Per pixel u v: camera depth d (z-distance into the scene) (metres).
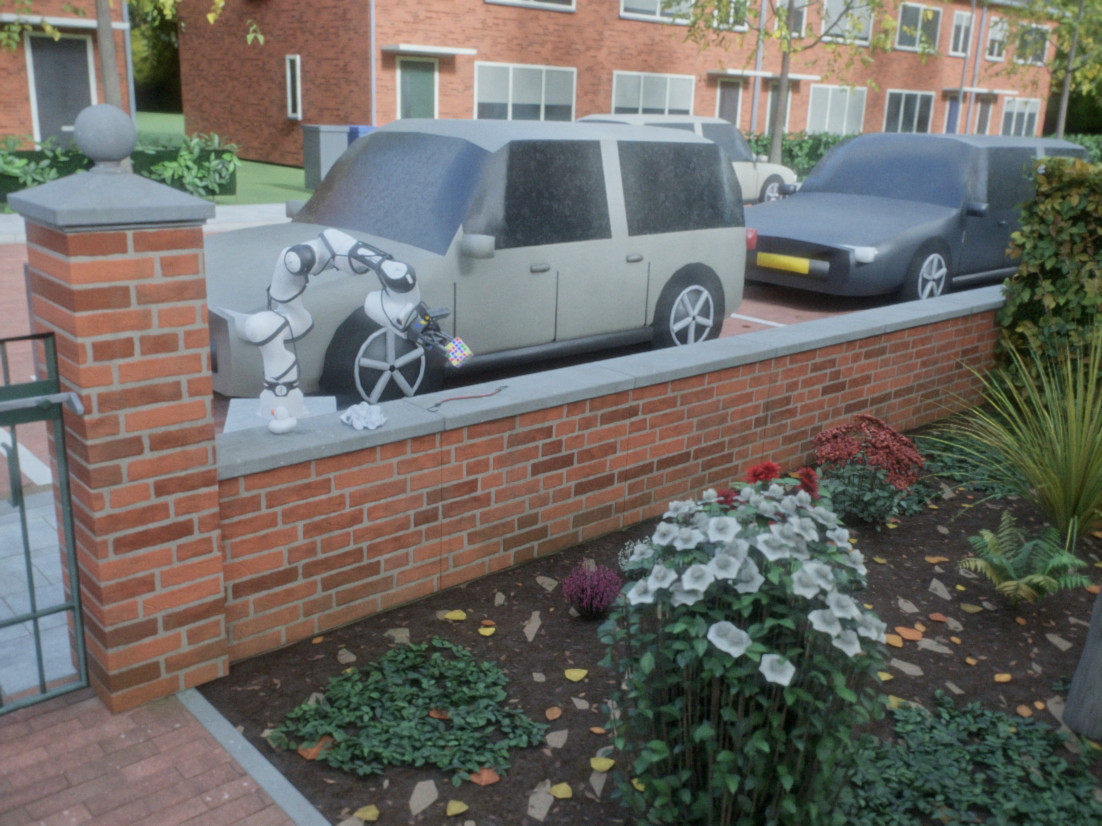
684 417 4.089
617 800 2.437
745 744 2.074
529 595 3.425
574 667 3.000
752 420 4.410
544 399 3.515
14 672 2.863
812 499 2.943
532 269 5.840
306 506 2.995
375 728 2.639
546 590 3.471
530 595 3.426
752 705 2.132
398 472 3.192
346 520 3.102
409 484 3.233
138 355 2.503
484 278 5.637
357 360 5.178
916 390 5.342
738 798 2.073
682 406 4.064
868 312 5.202
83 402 2.442
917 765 2.578
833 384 4.782
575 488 3.756
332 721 2.697
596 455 3.791
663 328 6.726
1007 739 2.736
